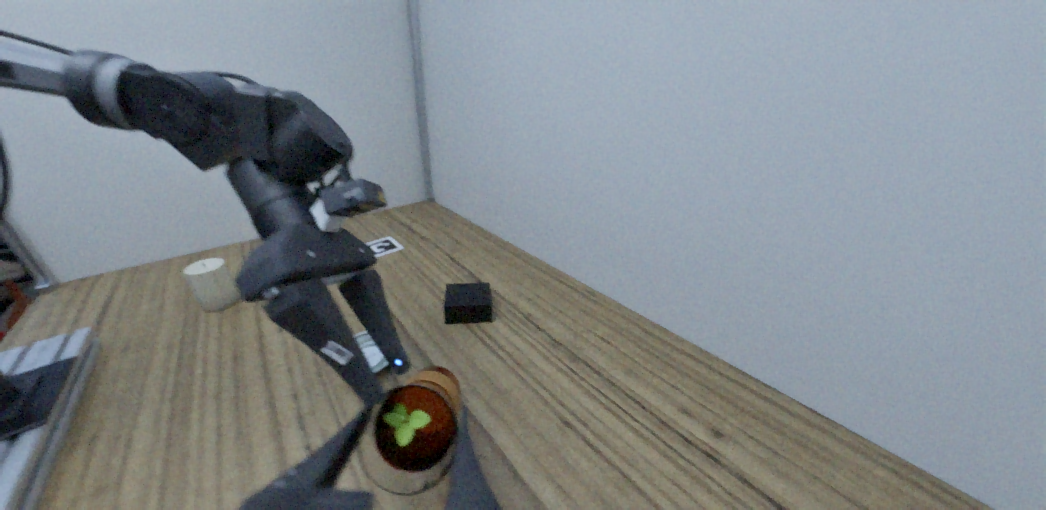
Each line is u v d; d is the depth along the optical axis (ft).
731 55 1.357
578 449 1.297
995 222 0.978
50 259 2.198
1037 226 0.927
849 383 1.349
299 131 0.873
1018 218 0.947
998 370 1.048
